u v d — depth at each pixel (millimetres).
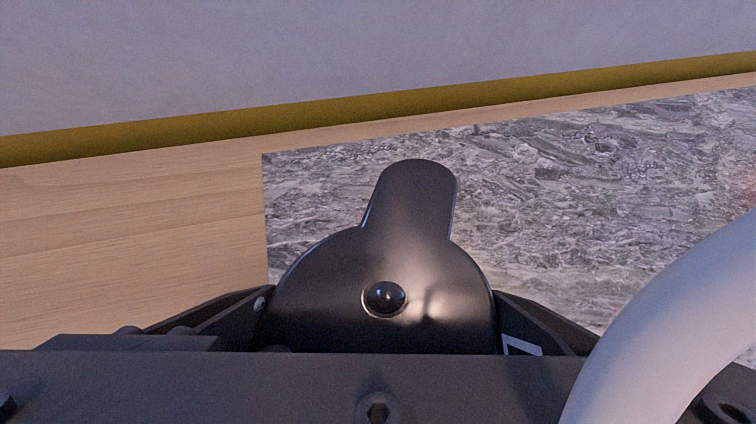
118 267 122
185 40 112
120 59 114
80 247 126
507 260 129
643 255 132
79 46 106
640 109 193
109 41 106
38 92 120
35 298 114
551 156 166
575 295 121
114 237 129
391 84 163
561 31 151
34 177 146
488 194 149
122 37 106
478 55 155
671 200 151
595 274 126
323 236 132
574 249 133
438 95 182
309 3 109
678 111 193
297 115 171
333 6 112
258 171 153
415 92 174
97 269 121
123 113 141
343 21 119
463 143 169
